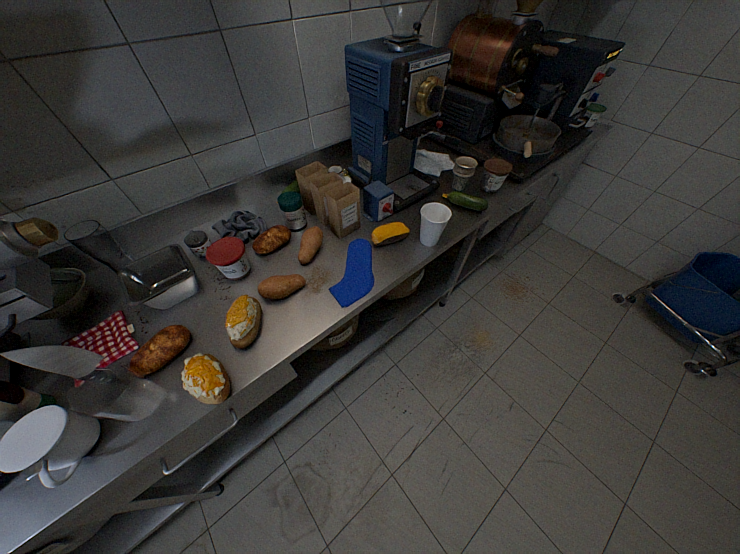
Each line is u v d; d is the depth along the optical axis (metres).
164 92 0.649
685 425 1.211
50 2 0.480
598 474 1.102
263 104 0.806
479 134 1.136
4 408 0.464
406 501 1.052
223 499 1.058
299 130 0.930
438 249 0.818
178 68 0.639
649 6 1.192
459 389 1.312
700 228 1.419
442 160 1.114
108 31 0.541
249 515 1.028
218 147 0.800
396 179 0.992
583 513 1.028
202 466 0.948
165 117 0.679
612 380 1.335
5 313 0.454
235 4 0.634
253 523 1.014
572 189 1.794
